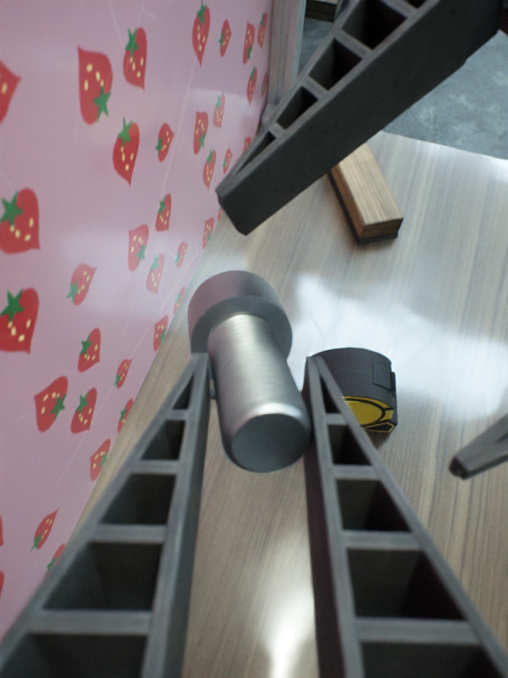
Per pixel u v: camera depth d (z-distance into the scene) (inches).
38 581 15.67
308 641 15.92
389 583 3.74
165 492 4.10
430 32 5.49
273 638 15.94
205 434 5.09
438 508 17.90
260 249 22.95
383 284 22.24
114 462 18.33
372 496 4.08
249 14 19.32
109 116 11.73
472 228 23.84
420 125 77.04
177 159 16.51
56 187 10.53
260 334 5.31
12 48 8.28
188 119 16.43
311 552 4.34
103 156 11.98
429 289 22.19
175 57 14.19
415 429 19.21
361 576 3.69
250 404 4.24
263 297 5.68
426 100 79.71
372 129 6.12
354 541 3.50
